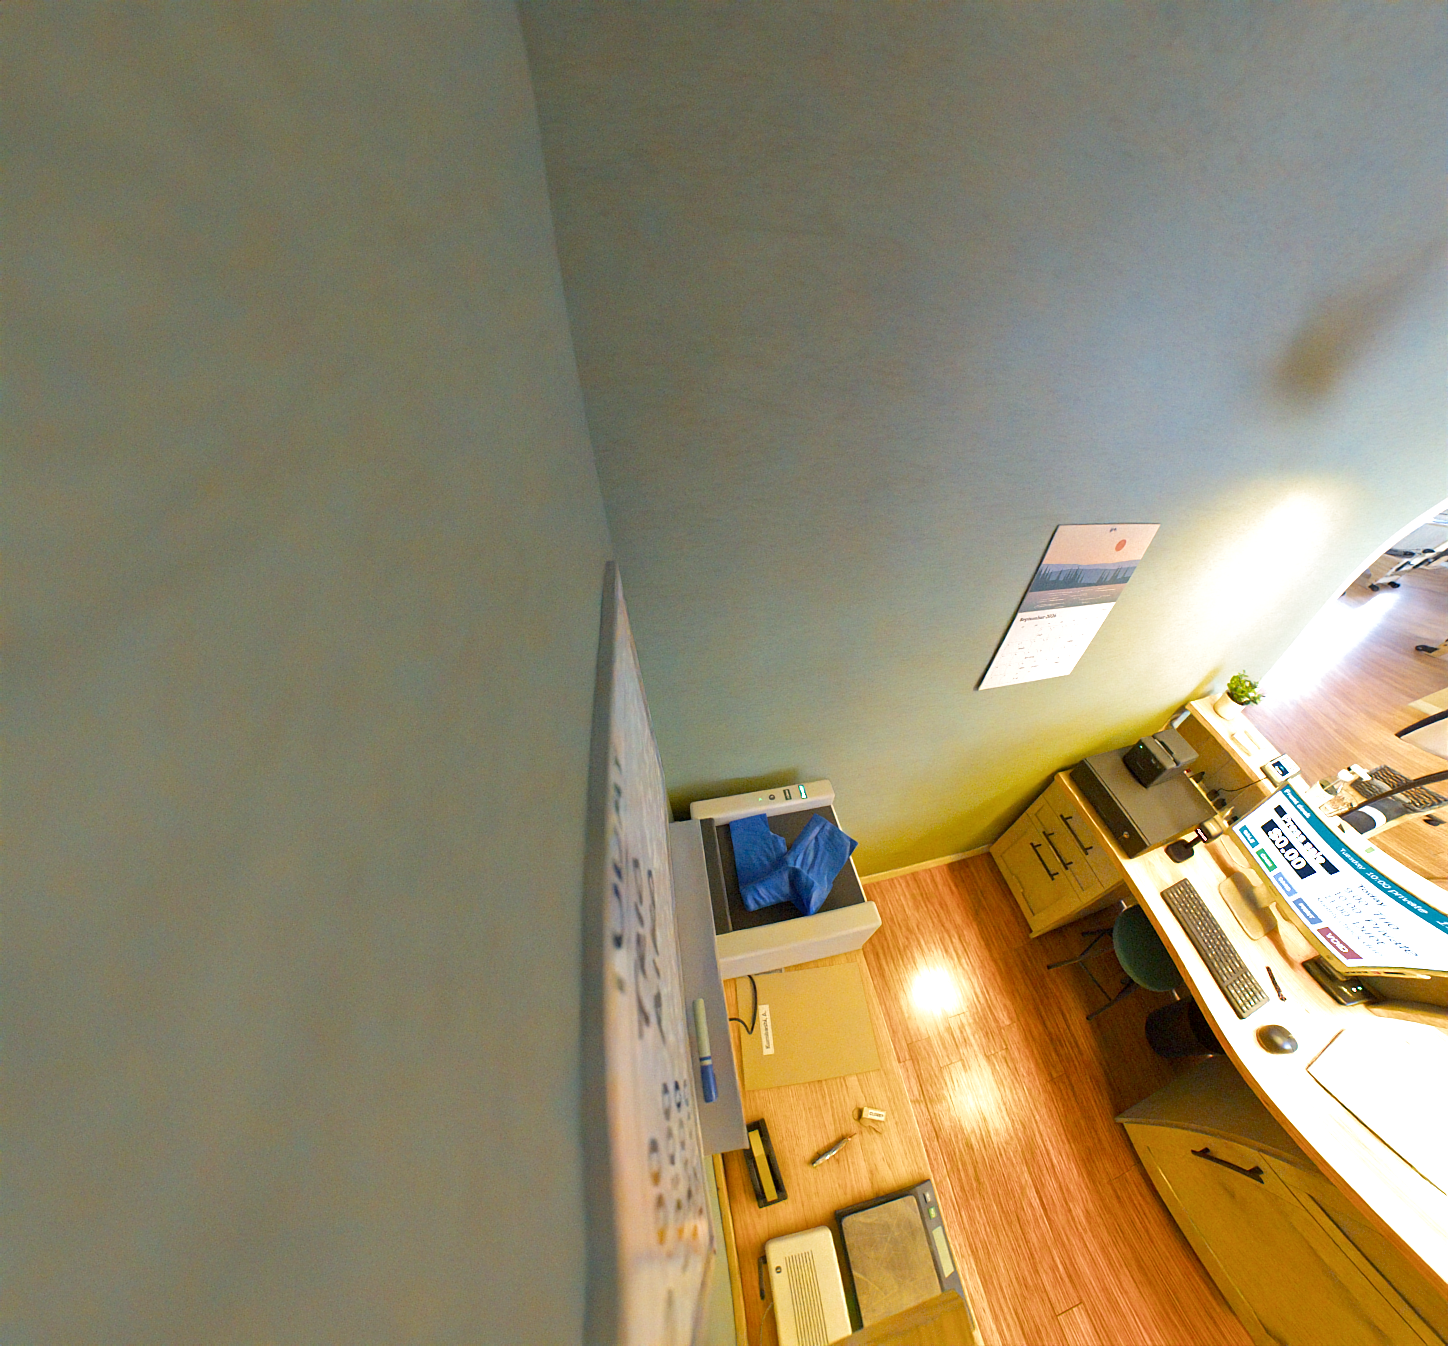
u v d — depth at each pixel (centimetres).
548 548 28.1
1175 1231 97.2
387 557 11.1
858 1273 52.7
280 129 6.7
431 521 13.6
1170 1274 92.8
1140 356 54.1
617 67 28.4
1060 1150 114.6
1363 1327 72.1
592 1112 17.5
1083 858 142.8
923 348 50.8
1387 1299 68.4
